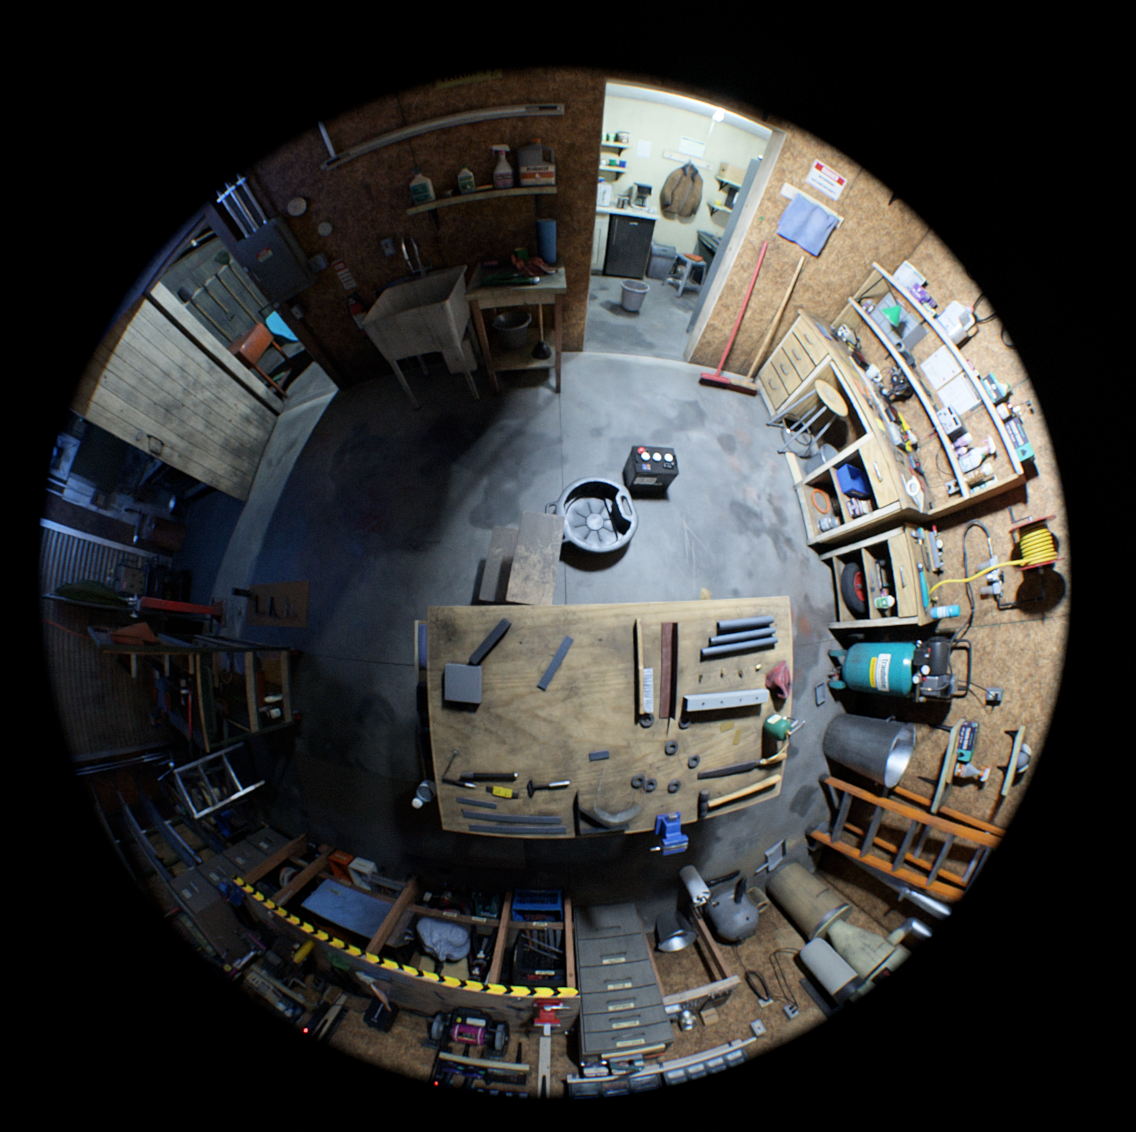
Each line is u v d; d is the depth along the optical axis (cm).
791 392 146.6
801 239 50.9
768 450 176.9
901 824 58.6
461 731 73.1
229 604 159.7
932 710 70.0
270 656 134.4
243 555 167.0
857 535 128.4
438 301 124.8
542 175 48.8
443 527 166.9
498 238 91.9
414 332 113.7
